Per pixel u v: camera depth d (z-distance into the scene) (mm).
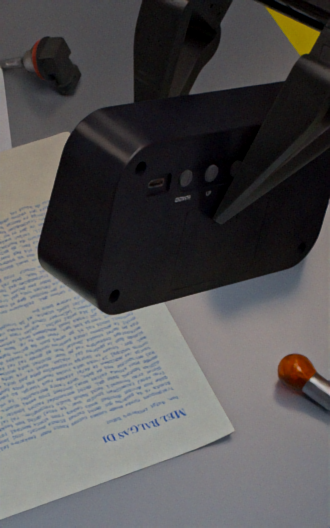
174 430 945
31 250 1020
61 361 974
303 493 921
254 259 671
